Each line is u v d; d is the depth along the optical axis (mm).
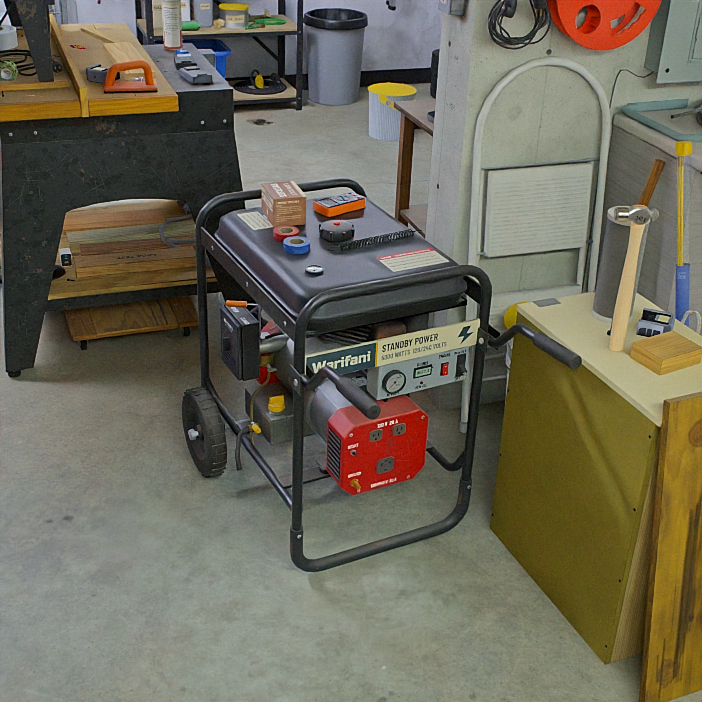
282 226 2544
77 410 3198
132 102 2929
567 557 2425
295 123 5903
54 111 2870
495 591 2551
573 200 2986
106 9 5932
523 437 2524
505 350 3247
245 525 2740
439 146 3008
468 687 2278
